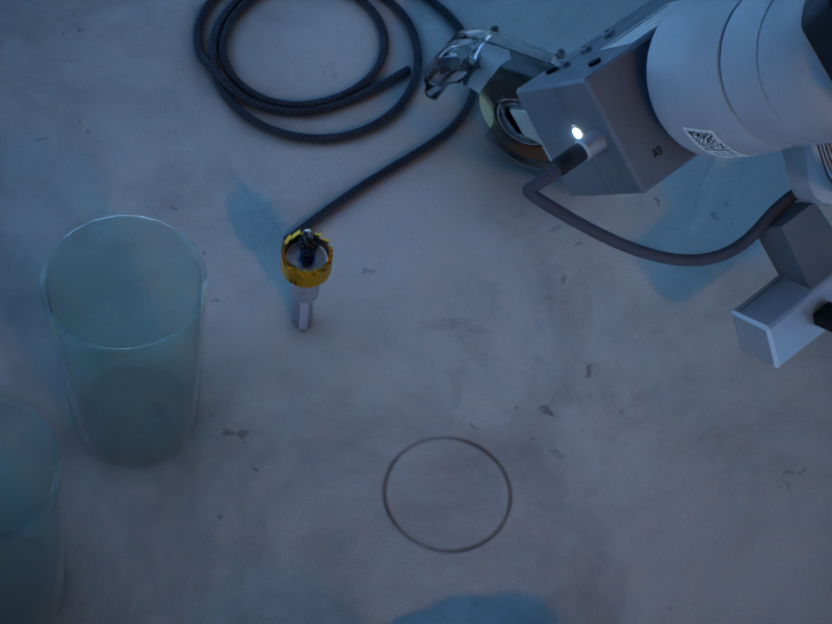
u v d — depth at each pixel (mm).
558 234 961
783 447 904
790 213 826
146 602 829
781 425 911
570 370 916
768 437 906
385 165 975
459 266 944
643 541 869
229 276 928
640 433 900
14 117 969
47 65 990
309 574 844
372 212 958
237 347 906
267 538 851
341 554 850
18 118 969
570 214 800
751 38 727
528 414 900
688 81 765
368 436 885
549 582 853
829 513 886
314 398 894
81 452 866
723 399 916
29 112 972
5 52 992
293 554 848
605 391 912
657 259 810
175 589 833
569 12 1046
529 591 849
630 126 805
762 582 863
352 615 835
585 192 853
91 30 1006
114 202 946
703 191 985
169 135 972
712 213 978
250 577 840
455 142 988
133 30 1009
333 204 952
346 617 834
